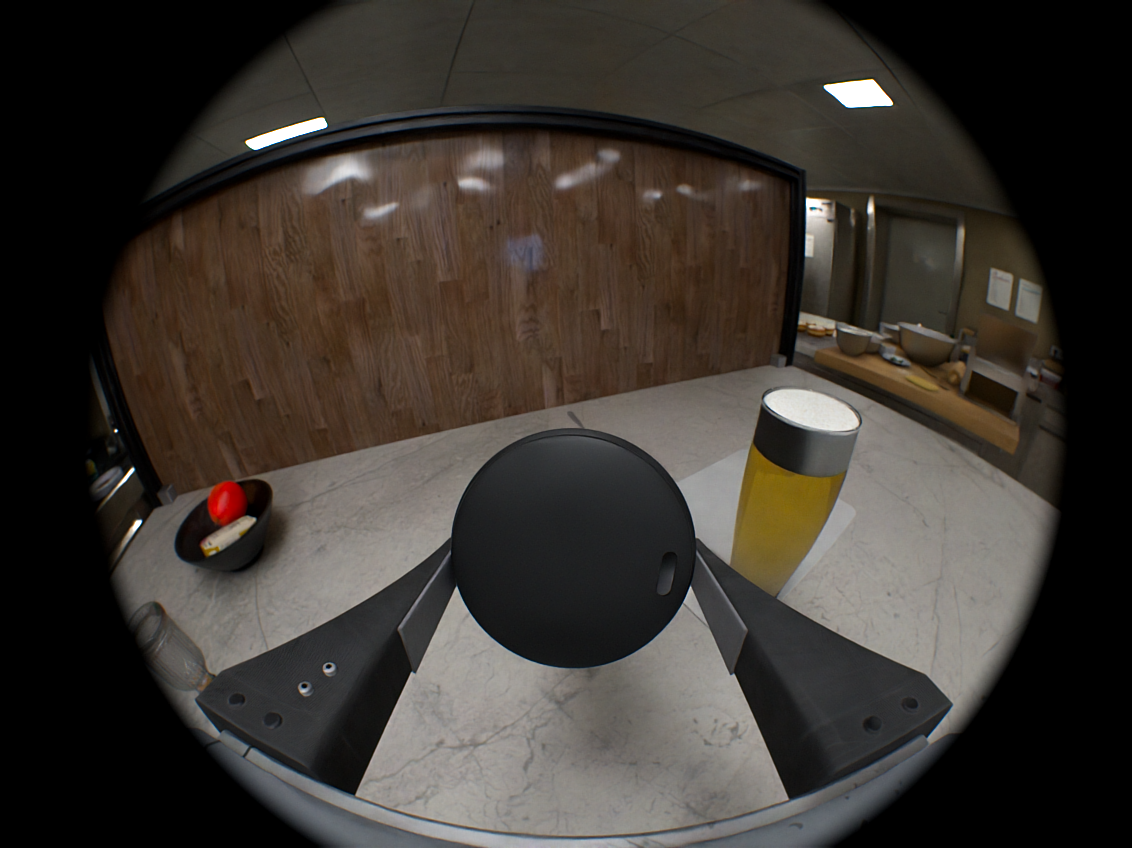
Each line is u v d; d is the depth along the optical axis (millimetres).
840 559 369
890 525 400
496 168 558
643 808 168
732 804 157
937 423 821
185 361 434
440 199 548
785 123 1468
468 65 982
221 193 348
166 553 345
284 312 510
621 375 859
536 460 119
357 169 460
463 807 166
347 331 580
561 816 165
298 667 55
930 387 845
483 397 748
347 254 522
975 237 1483
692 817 154
